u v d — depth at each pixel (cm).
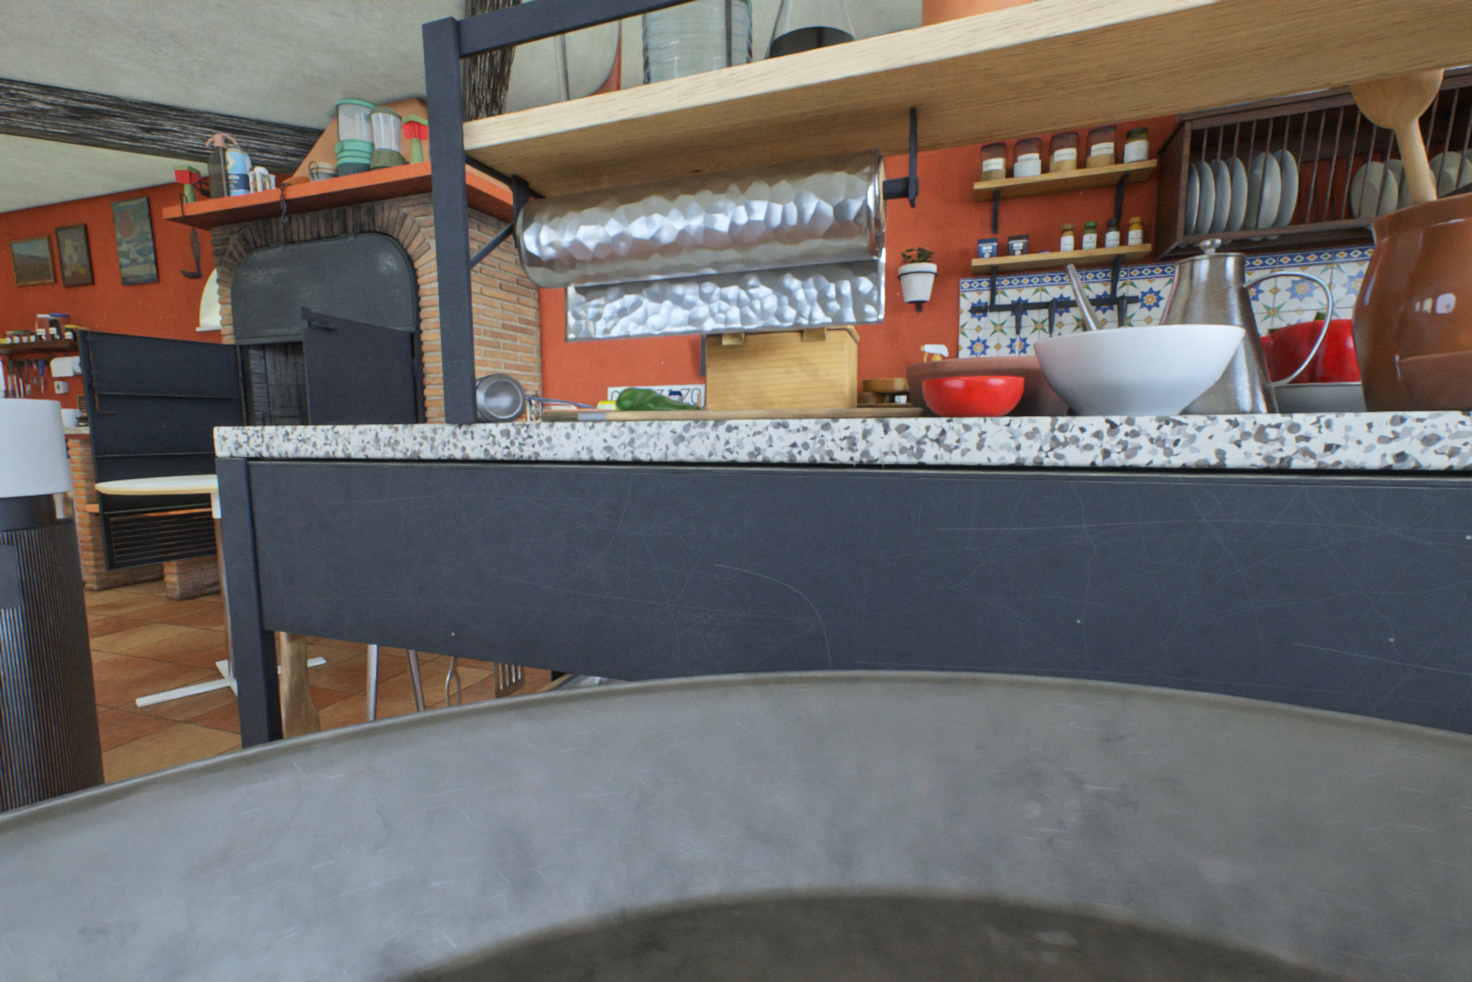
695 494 46.8
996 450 40.4
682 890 16.3
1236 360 49.8
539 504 51.4
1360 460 34.4
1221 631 36.6
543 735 17.1
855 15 239.4
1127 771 16.9
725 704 18.4
